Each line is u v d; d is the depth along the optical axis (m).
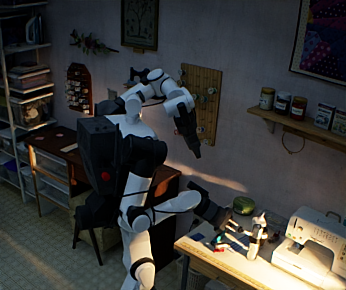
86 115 2.941
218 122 2.201
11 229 3.330
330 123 1.672
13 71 2.793
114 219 1.751
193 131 1.591
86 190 3.006
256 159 2.158
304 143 1.874
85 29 2.484
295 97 1.704
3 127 3.418
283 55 1.737
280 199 2.182
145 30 2.171
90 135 1.415
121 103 1.675
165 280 2.889
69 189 2.913
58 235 3.275
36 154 3.112
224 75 2.013
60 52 2.768
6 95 2.951
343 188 1.884
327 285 1.719
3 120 3.211
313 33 1.564
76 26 2.522
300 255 1.819
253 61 1.858
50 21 2.661
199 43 2.003
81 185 2.938
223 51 1.937
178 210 1.588
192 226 2.772
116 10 2.234
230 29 1.841
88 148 1.468
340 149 1.778
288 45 1.692
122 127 1.491
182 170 2.579
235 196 2.392
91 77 2.693
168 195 2.588
